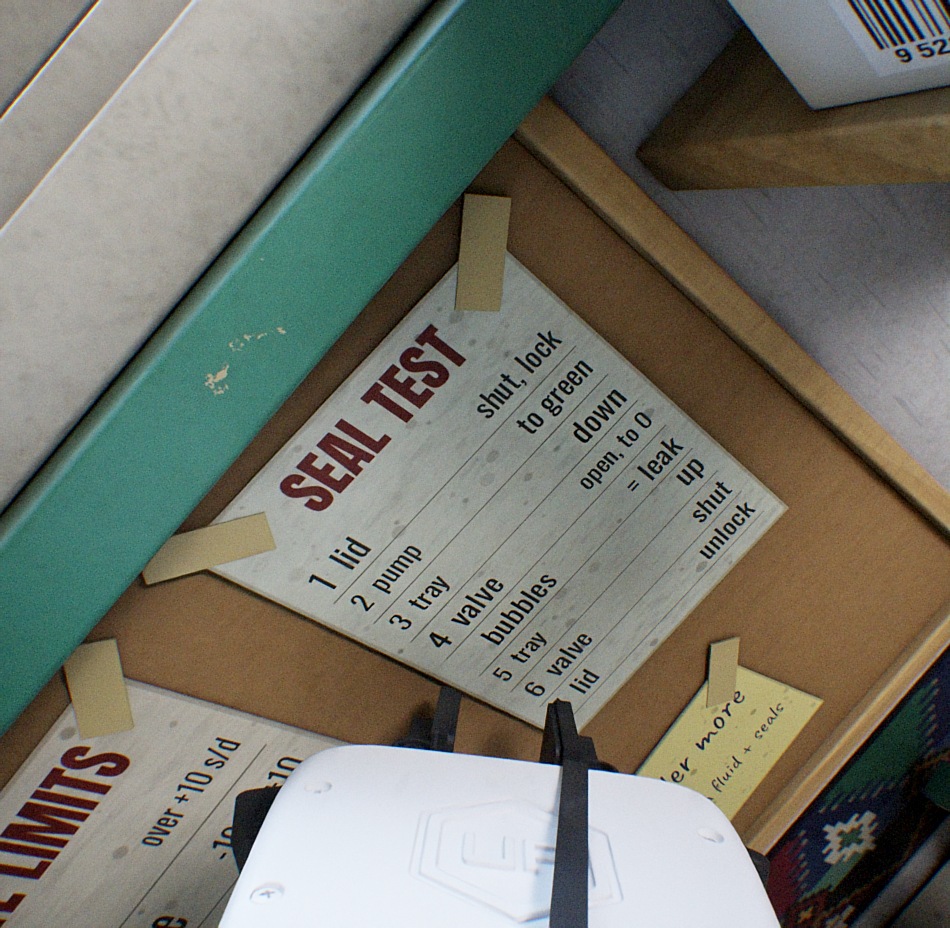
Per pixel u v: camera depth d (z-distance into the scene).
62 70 0.184
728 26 0.240
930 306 0.315
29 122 0.185
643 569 0.288
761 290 0.280
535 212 0.227
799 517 0.314
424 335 0.224
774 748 0.358
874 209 0.287
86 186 0.181
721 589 0.311
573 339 0.243
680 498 0.283
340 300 0.179
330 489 0.229
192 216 0.191
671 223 0.238
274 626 0.241
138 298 0.193
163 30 0.189
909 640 0.373
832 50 0.159
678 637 0.311
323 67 0.191
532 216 0.227
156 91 0.180
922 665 0.374
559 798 0.169
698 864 0.151
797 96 0.190
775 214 0.271
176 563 0.219
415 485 0.239
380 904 0.127
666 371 0.264
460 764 0.180
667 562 0.291
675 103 0.242
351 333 0.218
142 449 0.174
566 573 0.274
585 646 0.290
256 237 0.171
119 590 0.183
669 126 0.232
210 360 0.173
